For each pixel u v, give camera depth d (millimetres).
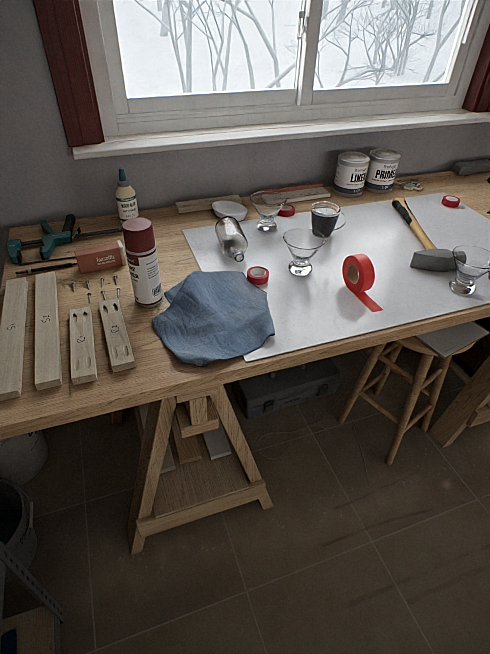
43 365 804
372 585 1309
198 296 945
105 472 1578
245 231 1252
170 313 939
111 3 1099
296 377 1790
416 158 1628
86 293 1010
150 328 919
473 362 1616
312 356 890
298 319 949
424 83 1517
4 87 1056
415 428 1761
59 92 1087
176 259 1133
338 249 1186
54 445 1660
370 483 1569
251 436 1714
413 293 1034
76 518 1445
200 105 1335
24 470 1494
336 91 1416
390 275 1092
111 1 1096
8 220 1265
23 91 1075
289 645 1188
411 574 1335
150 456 1039
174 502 1247
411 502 1516
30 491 1514
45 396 771
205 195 1431
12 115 1100
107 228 1254
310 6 1227
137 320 939
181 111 1323
